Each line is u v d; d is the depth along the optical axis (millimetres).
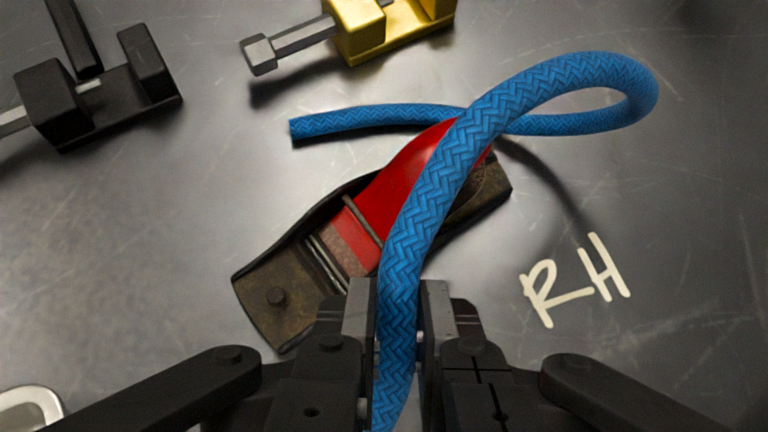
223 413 107
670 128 318
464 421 85
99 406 95
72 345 268
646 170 309
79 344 268
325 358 112
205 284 279
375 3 303
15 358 265
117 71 309
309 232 284
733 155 314
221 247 286
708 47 338
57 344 267
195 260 283
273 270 278
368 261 272
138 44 289
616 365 273
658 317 281
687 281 288
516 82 159
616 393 103
